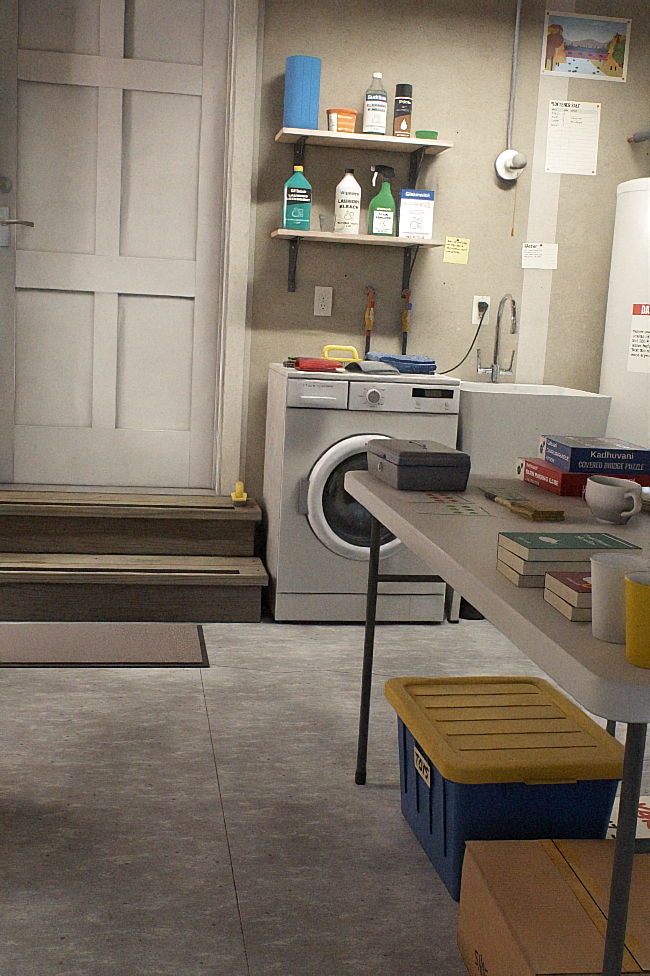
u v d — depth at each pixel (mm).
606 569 1275
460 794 2049
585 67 4370
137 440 4445
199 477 4511
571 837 2114
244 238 4254
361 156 4287
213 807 2463
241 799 2511
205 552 4166
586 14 4336
